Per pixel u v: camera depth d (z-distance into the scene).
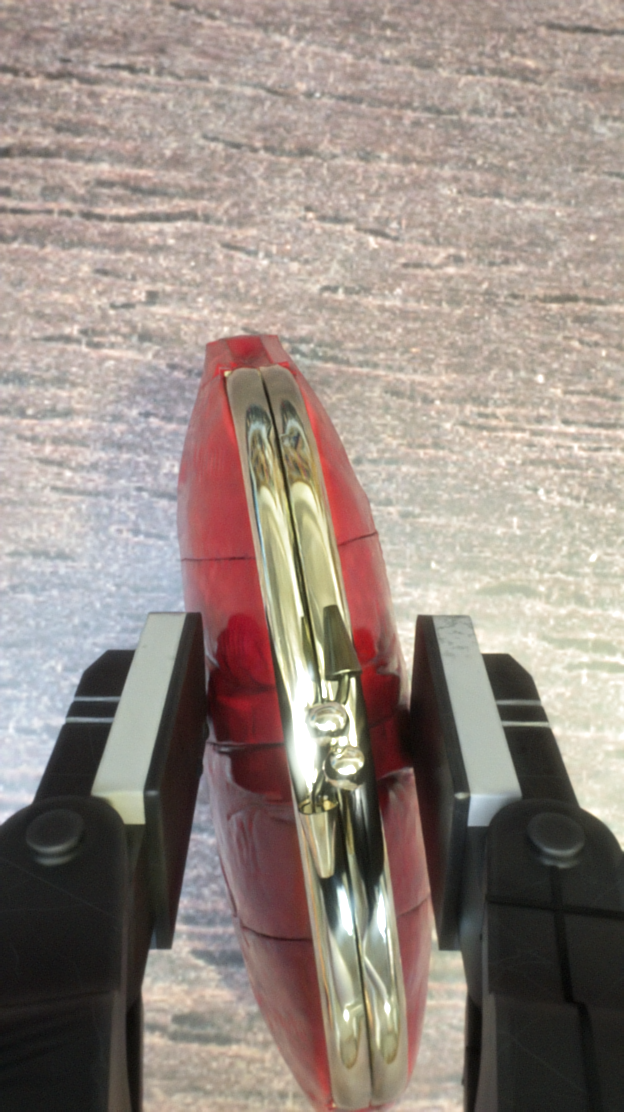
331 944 0.108
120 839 0.083
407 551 0.207
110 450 0.203
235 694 0.119
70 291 0.205
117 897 0.077
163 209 0.209
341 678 0.106
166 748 0.096
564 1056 0.060
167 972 0.193
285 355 0.156
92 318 0.205
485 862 0.083
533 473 0.212
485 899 0.077
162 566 0.201
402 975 0.112
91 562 0.200
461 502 0.209
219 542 0.125
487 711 0.102
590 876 0.080
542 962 0.072
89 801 0.087
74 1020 0.062
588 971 0.072
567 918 0.076
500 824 0.085
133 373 0.205
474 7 0.221
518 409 0.213
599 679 0.208
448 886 0.096
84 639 0.198
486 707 0.103
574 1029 0.062
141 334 0.206
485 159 0.218
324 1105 0.133
